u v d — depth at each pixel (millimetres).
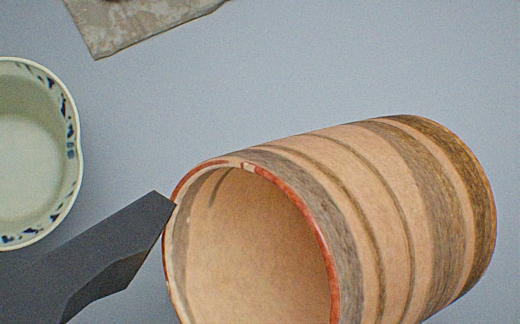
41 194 528
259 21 544
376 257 370
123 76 541
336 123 539
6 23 543
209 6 540
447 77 541
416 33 543
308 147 386
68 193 476
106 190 535
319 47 543
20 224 509
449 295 411
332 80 541
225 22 544
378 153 393
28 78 483
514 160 538
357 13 544
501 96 541
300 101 540
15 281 356
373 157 390
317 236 357
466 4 545
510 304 531
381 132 408
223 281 422
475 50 543
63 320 376
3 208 528
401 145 403
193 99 540
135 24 541
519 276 532
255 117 539
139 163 537
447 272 400
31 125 532
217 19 544
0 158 530
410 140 408
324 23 544
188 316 407
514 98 541
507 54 543
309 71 541
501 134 539
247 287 427
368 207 373
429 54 542
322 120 539
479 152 538
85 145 538
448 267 399
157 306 530
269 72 541
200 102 540
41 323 351
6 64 480
